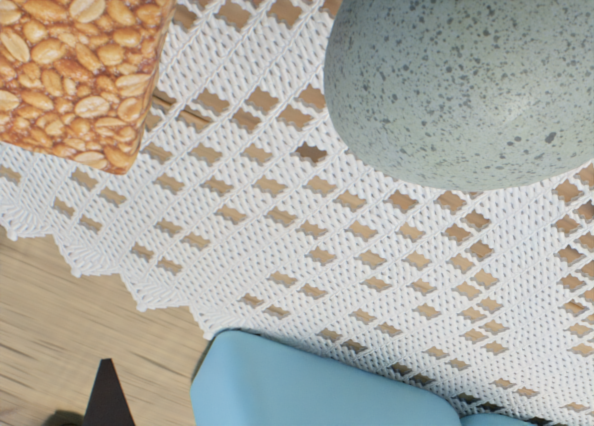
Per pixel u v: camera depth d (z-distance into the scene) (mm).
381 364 340
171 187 256
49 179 248
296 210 262
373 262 287
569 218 264
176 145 236
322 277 292
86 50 186
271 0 192
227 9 197
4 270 296
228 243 279
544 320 309
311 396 324
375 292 298
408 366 341
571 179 245
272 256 285
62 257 289
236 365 316
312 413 322
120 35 183
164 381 367
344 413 329
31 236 274
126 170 227
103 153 218
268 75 213
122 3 175
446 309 309
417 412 346
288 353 326
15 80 193
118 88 197
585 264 284
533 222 263
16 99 199
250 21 197
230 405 316
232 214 267
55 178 248
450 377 347
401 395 345
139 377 365
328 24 198
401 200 260
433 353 335
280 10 198
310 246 277
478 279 293
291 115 230
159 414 396
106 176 248
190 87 217
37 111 203
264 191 257
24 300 314
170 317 321
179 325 326
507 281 290
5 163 241
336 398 330
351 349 335
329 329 320
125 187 252
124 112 205
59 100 200
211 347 328
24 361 357
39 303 315
